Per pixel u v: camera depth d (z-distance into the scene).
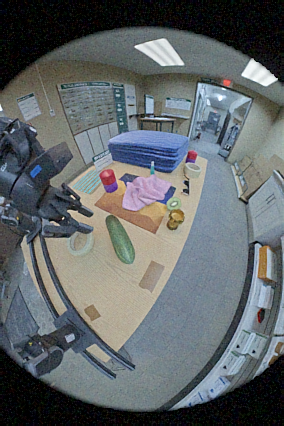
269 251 0.552
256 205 0.939
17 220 0.206
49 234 0.106
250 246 0.917
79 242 0.310
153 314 0.654
